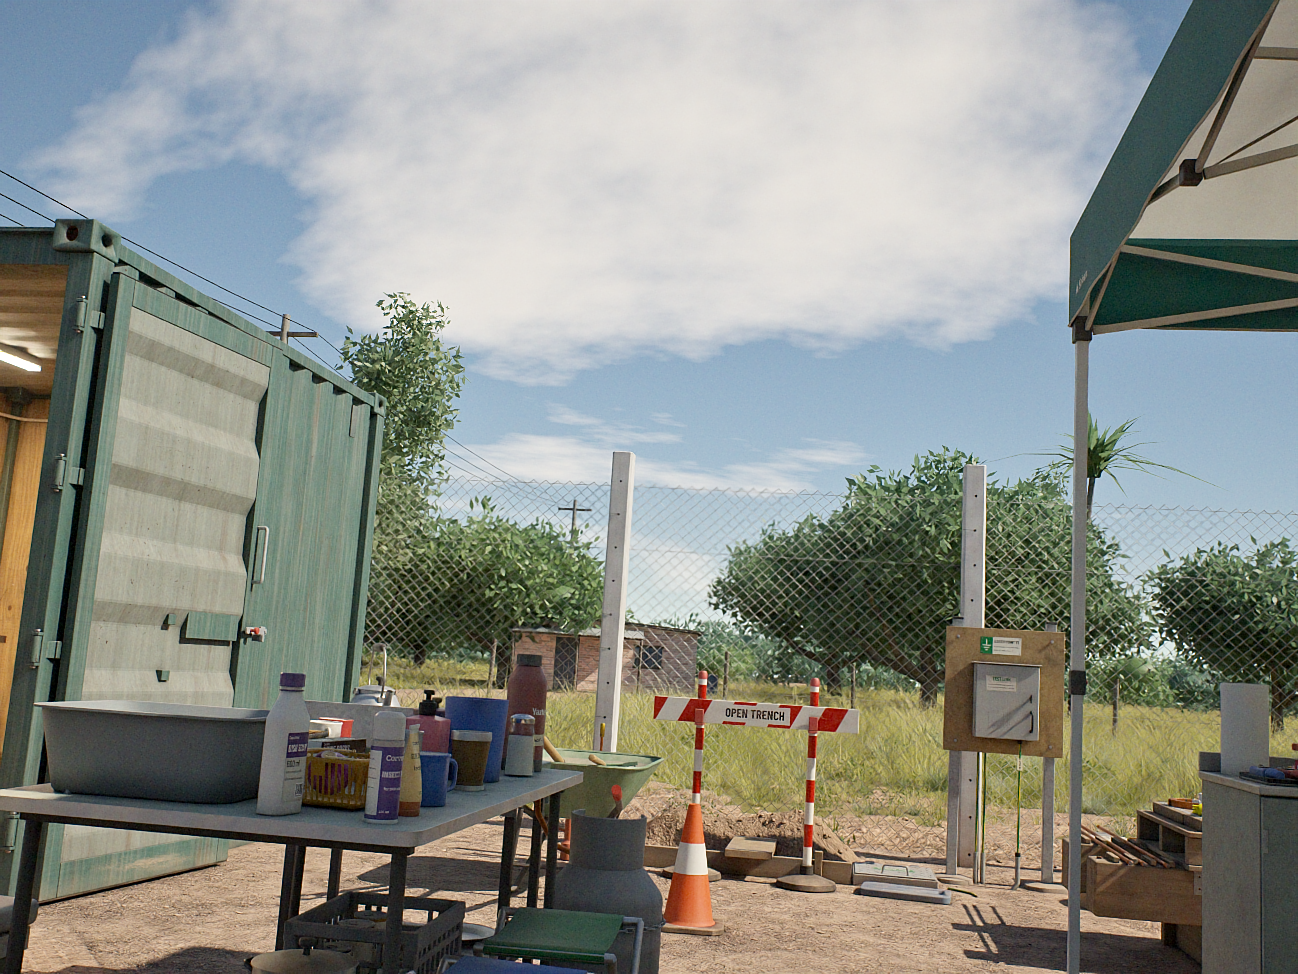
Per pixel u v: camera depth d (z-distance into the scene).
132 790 1.939
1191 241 3.530
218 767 1.930
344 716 3.157
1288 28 2.573
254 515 5.462
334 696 6.914
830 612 39.713
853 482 35.150
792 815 6.585
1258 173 3.318
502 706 2.578
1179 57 2.413
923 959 4.386
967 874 6.451
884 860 6.763
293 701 1.888
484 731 2.438
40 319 5.936
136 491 4.764
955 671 6.308
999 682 6.126
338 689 6.945
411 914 4.580
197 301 5.277
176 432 4.939
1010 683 6.117
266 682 6.112
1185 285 3.516
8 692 7.470
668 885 5.545
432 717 2.425
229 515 5.348
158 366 4.873
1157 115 2.569
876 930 4.844
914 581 35.704
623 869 3.086
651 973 3.060
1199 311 3.499
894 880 5.843
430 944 2.552
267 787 1.852
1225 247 3.513
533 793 2.450
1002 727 6.092
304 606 6.465
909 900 5.553
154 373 4.851
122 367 4.614
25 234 4.609
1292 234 3.470
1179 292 3.516
